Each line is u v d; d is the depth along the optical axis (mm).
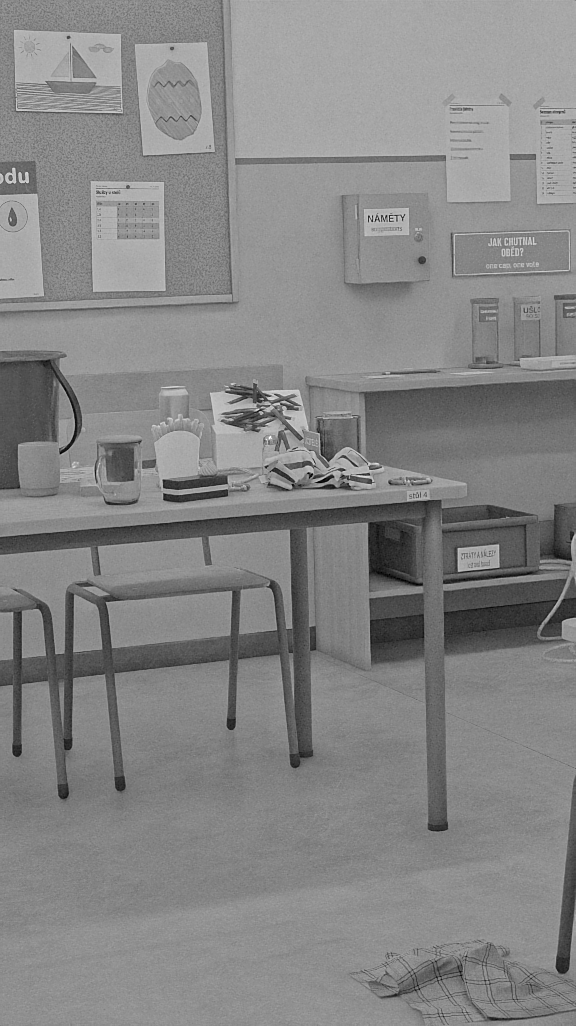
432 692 4218
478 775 4676
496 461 6277
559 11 6189
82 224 5678
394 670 5797
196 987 3420
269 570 6024
